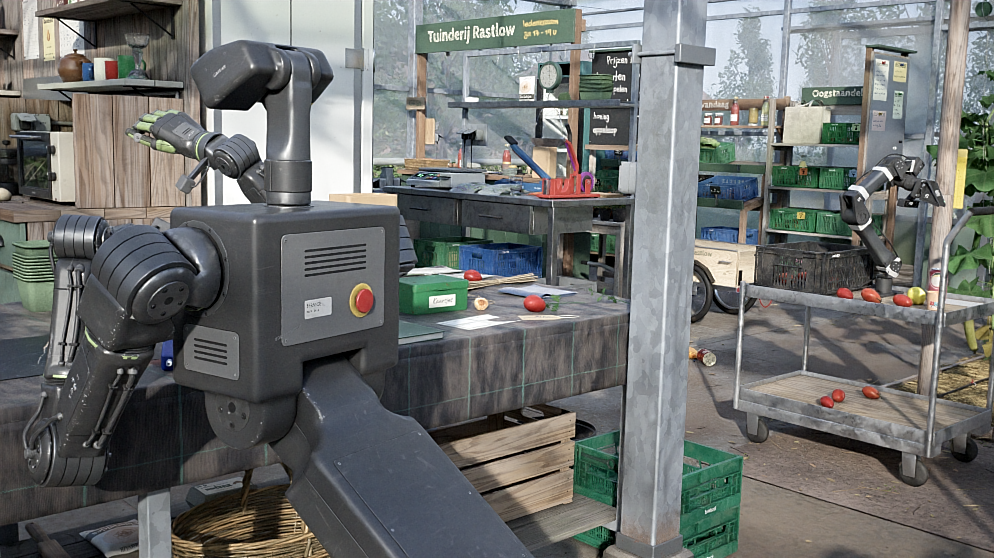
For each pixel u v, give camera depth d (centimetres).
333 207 135.9
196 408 159.0
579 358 221.3
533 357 211.1
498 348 203.7
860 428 359.8
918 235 780.9
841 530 307.6
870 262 395.7
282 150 132.2
